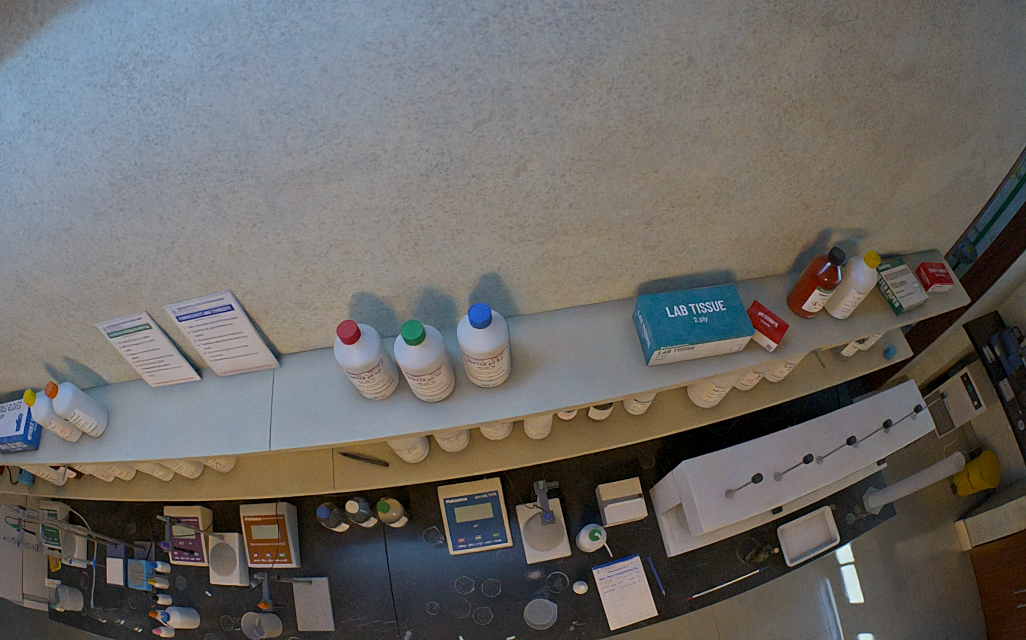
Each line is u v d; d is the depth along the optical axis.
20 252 0.403
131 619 0.966
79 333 0.597
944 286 0.905
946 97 0.535
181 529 1.147
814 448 1.068
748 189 0.691
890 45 0.452
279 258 0.611
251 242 0.570
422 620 1.134
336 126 0.464
